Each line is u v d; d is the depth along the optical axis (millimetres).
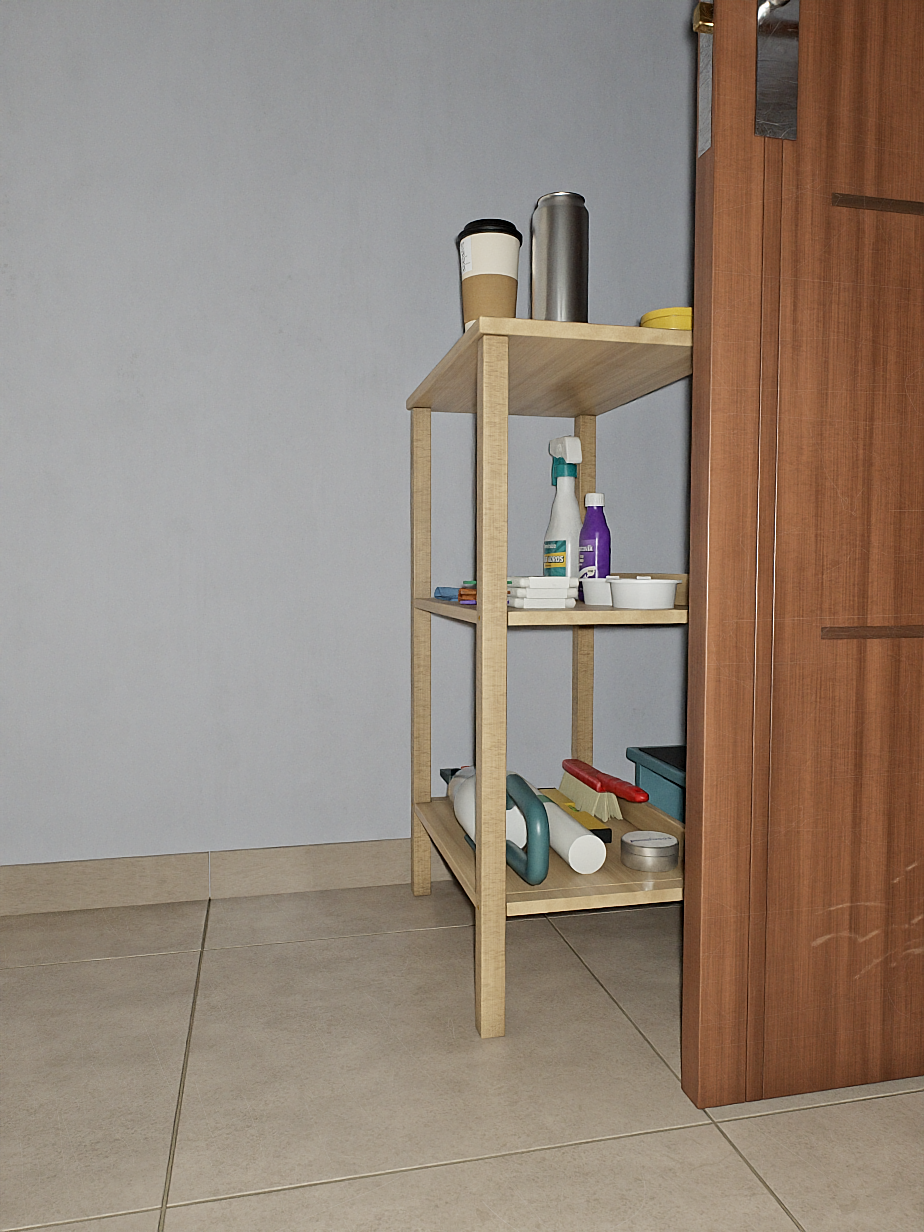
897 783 855
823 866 841
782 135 788
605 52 1449
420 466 1346
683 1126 814
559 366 1067
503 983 964
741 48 778
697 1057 824
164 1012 1019
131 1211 705
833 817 841
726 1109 839
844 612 832
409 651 1427
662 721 1536
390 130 1377
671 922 1282
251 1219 696
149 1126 811
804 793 832
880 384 827
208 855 1363
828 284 810
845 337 816
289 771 1394
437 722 1444
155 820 1351
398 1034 972
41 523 1293
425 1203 714
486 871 953
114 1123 816
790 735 825
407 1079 887
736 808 817
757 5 777
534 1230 685
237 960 1154
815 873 840
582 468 1405
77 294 1287
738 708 812
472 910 1325
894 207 820
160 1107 840
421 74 1383
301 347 1363
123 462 1314
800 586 820
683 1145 786
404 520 1414
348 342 1379
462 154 1404
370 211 1376
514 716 1474
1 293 1264
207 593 1351
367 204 1375
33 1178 742
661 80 1473
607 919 1292
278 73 1334
